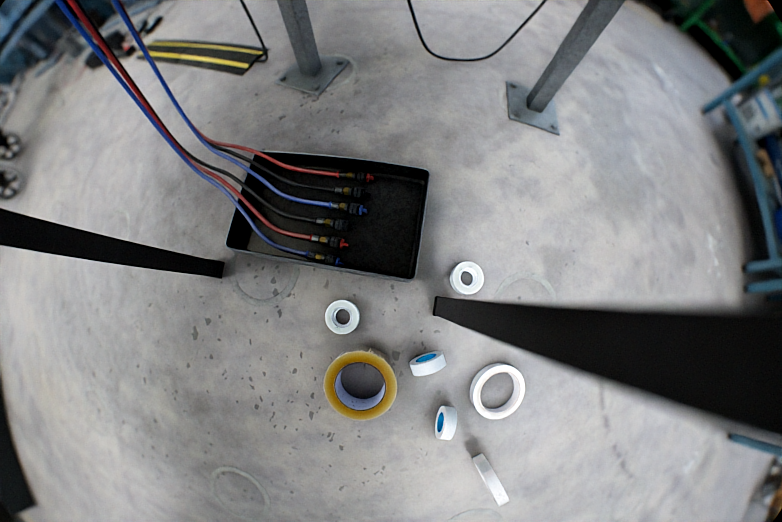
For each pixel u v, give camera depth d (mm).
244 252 398
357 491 365
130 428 364
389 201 447
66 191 467
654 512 314
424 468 374
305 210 444
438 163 466
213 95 503
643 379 52
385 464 375
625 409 383
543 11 598
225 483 356
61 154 498
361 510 357
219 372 398
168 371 394
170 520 324
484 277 431
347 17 553
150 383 387
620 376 61
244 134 478
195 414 381
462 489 365
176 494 342
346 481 368
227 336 409
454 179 460
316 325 416
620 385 60
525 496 357
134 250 225
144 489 335
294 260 388
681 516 292
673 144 510
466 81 506
